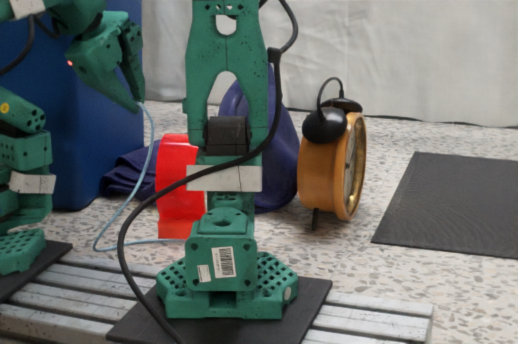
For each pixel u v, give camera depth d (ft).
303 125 2.764
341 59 4.301
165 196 2.747
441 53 4.084
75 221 2.946
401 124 4.165
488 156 3.639
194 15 1.961
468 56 4.090
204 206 2.767
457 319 2.223
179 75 4.680
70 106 2.889
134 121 3.501
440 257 2.617
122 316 1.997
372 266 2.562
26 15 2.118
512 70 4.023
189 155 2.746
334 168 2.719
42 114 2.237
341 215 2.820
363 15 4.176
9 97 2.143
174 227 2.760
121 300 2.079
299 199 2.857
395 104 4.306
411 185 3.258
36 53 2.830
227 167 2.047
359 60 4.266
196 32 1.972
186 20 4.564
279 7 4.331
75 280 2.189
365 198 3.144
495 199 3.094
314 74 4.391
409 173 3.401
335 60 4.314
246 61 1.992
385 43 4.206
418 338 1.882
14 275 2.172
